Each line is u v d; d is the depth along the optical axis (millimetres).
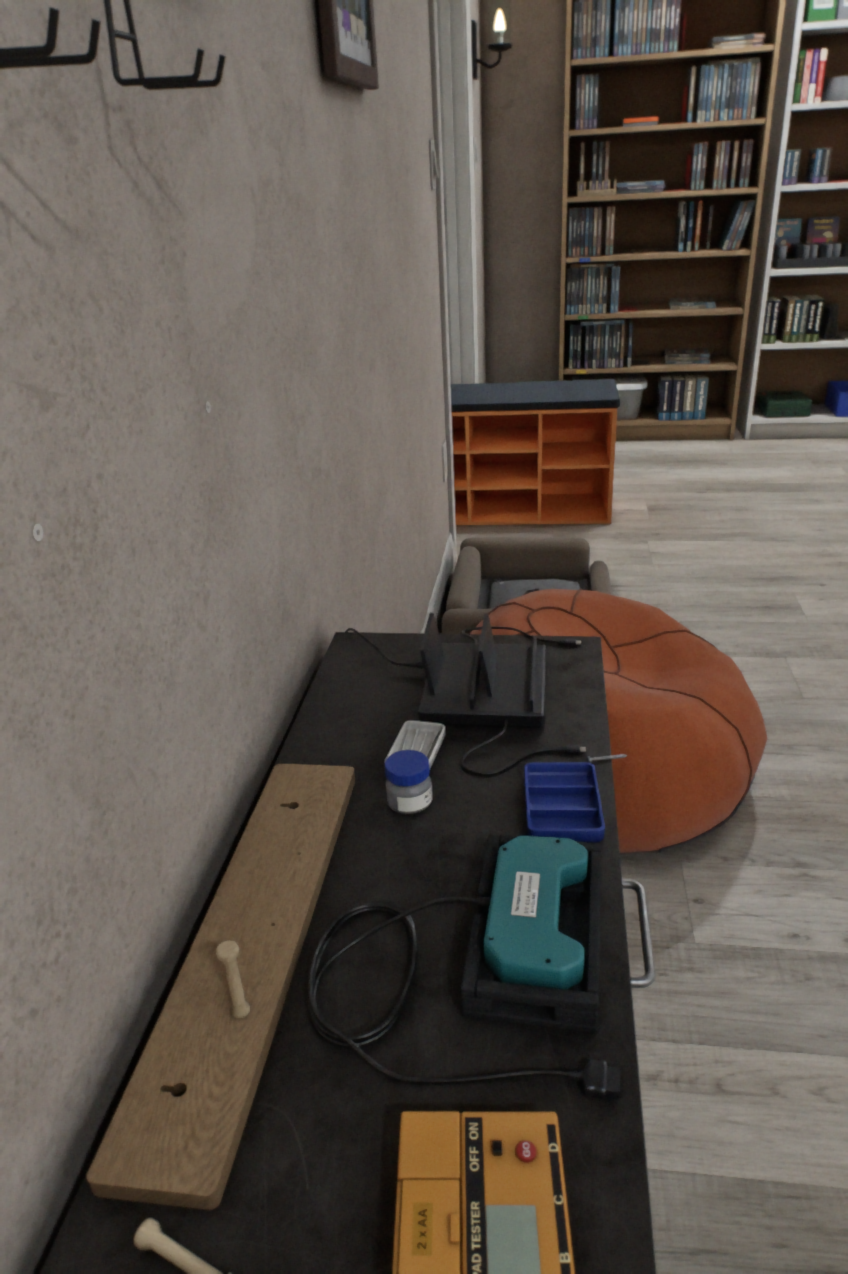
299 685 1179
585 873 785
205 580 851
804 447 3916
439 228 2458
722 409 4192
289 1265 549
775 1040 1358
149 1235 555
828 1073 1306
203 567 845
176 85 613
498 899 741
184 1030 684
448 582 2756
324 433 1284
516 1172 558
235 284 916
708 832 1695
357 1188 588
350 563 1466
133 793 710
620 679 1772
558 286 4125
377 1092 648
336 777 956
